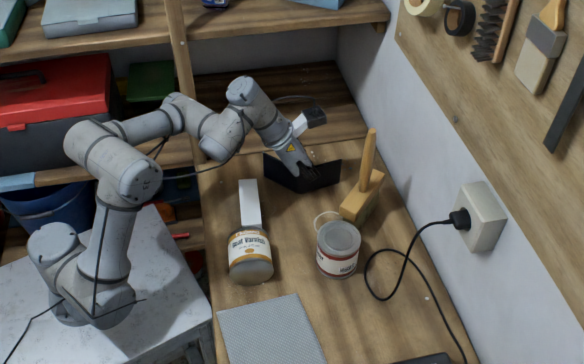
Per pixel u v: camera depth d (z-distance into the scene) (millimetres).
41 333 995
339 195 1208
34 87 1194
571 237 608
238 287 1028
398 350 935
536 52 599
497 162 752
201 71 1561
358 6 1125
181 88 1111
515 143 700
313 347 934
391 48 1143
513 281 781
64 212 1430
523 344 773
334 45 1593
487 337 888
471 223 803
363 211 1106
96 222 818
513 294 786
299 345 937
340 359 923
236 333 953
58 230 922
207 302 1049
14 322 1010
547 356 712
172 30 1011
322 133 1368
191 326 1011
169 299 1054
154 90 1387
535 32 594
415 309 995
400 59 1101
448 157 942
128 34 1037
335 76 1559
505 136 721
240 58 1556
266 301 1001
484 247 819
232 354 924
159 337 994
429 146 1017
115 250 831
